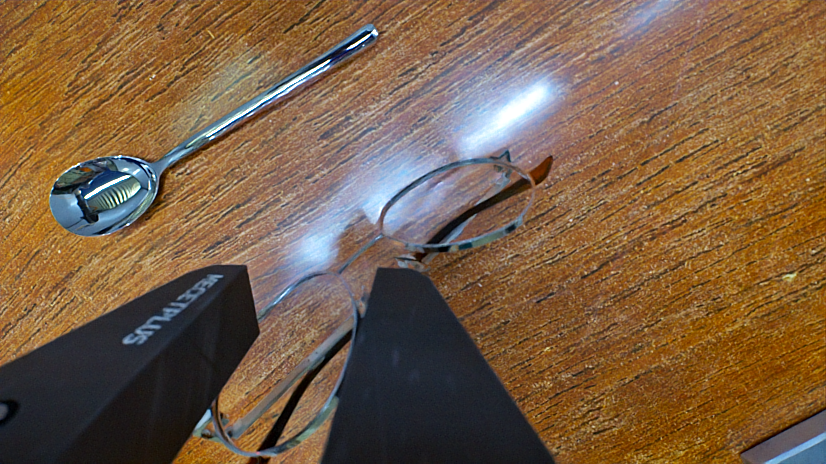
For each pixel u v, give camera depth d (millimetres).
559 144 190
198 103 203
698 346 196
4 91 211
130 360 74
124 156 202
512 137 191
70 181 199
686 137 185
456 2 186
